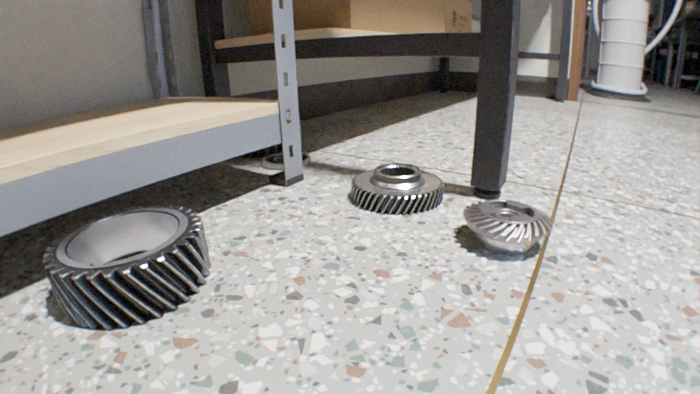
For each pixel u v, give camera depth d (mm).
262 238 380
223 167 632
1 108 461
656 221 375
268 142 481
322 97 1104
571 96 1491
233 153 437
